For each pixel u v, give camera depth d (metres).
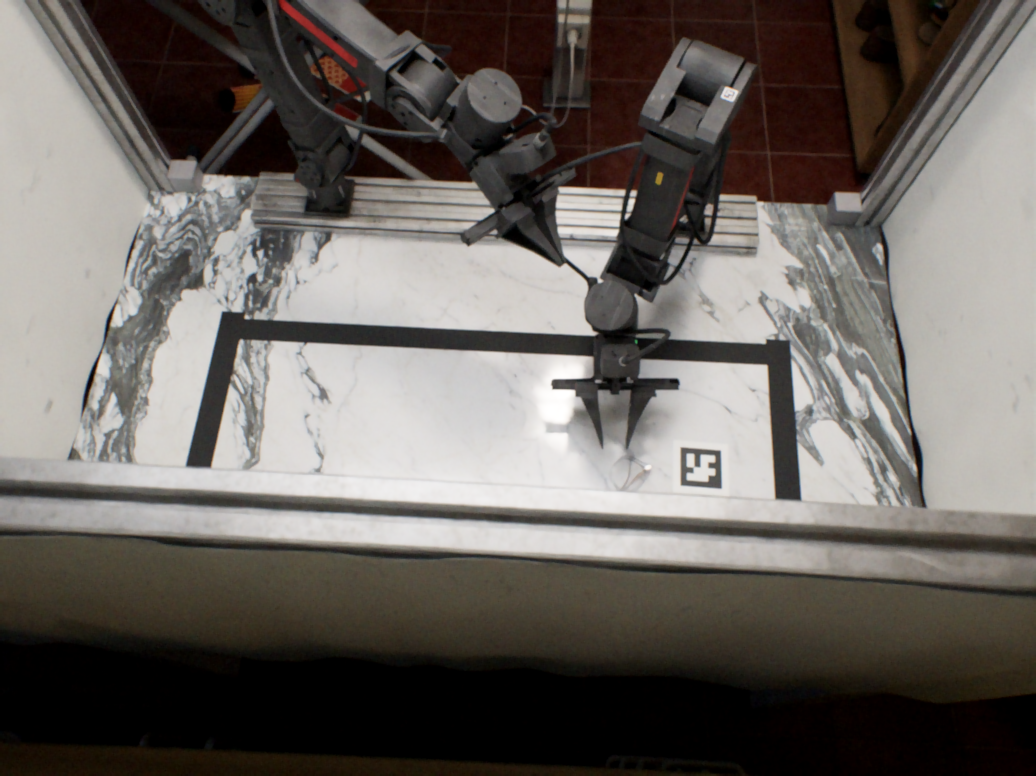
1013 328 0.906
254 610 0.657
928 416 1.087
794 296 1.213
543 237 0.919
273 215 1.233
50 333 1.058
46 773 0.788
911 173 1.147
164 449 1.108
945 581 0.426
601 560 0.430
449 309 1.201
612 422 1.127
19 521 0.435
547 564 0.427
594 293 0.978
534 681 1.673
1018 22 0.913
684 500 0.441
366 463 1.101
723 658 0.776
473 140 0.878
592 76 2.364
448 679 1.674
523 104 2.320
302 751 1.618
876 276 1.228
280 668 1.683
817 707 1.656
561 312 1.200
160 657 1.293
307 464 1.100
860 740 1.632
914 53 1.969
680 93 0.869
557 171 0.902
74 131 1.080
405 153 2.244
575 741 1.627
